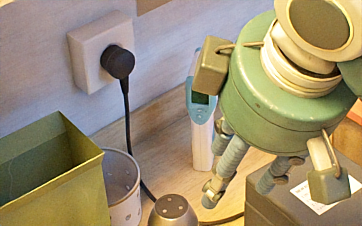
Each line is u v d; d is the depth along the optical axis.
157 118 1.150
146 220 1.018
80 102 1.033
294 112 0.511
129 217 0.980
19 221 0.758
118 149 1.019
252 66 0.523
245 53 0.528
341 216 0.828
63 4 0.931
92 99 1.047
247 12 1.198
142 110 1.116
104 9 0.983
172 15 1.080
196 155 1.071
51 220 0.789
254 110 0.524
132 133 1.125
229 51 0.549
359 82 0.475
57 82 0.986
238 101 0.535
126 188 1.048
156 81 1.123
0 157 0.801
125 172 1.026
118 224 0.970
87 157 0.824
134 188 0.958
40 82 0.965
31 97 0.966
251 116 0.531
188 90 1.010
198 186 1.066
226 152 0.590
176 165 1.103
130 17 0.979
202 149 1.061
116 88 1.070
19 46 0.914
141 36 1.056
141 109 1.116
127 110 1.012
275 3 0.460
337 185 0.525
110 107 1.080
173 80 1.150
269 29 0.517
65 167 0.869
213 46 0.548
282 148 0.547
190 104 1.019
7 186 0.824
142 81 1.101
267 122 0.525
